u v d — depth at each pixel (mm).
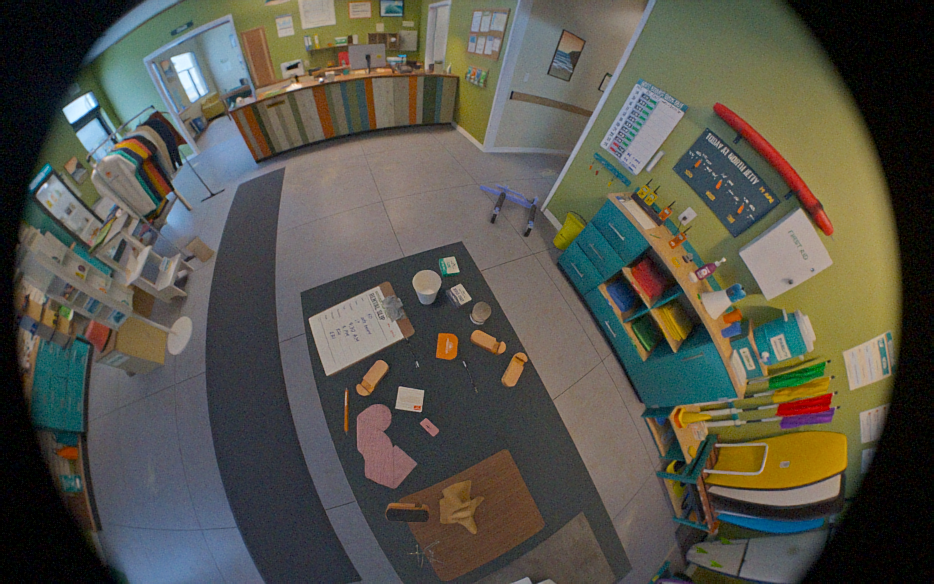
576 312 1753
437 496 451
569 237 1908
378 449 489
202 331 1140
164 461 584
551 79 2019
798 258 349
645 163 1117
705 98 540
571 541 400
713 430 1001
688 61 483
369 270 743
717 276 914
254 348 1198
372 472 450
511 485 485
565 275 1920
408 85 2378
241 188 1934
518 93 2115
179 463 641
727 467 664
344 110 2314
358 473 451
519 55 1643
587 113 2685
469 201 2216
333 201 1965
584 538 403
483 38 1702
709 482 702
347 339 616
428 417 555
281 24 1460
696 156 774
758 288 655
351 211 1923
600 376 1503
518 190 2484
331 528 791
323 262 1616
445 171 2451
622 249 1236
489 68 1942
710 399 808
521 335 1577
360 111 2441
